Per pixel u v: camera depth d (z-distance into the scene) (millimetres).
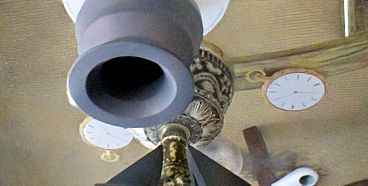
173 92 130
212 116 276
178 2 153
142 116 136
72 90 132
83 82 130
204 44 313
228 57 325
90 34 144
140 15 140
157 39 138
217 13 209
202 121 275
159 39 139
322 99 332
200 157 219
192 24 154
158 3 149
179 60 123
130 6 144
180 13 151
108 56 125
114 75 163
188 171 242
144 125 137
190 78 126
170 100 132
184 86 128
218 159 334
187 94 129
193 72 291
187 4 155
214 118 278
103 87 139
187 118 273
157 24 140
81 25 158
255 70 325
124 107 138
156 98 137
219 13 209
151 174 200
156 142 286
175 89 129
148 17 140
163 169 242
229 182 189
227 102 305
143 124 137
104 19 142
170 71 126
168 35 140
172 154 248
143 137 286
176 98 131
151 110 135
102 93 137
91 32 144
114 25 140
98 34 142
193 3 160
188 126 275
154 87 142
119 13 141
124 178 196
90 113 136
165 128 276
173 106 132
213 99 279
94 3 155
